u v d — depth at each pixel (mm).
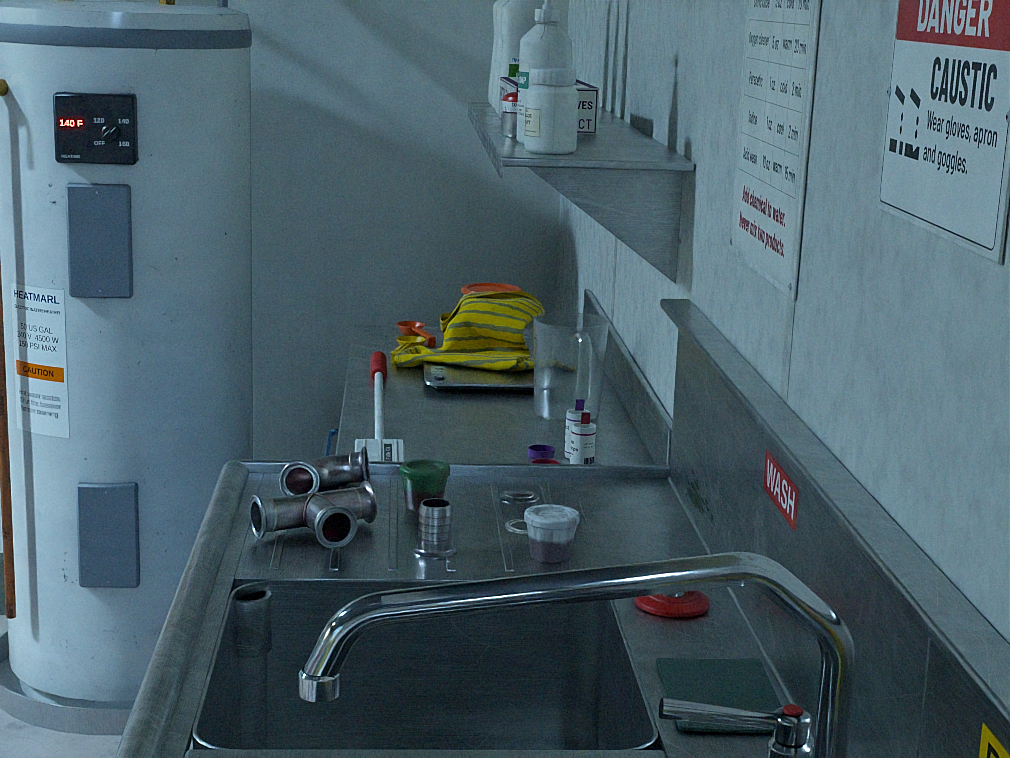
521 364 2626
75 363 3106
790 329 1511
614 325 2726
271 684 1703
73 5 2968
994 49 998
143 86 2991
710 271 1902
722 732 1361
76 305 3077
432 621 1699
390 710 1719
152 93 3001
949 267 1083
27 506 3234
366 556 1754
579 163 1996
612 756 1310
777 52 1568
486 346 2774
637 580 1035
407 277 3698
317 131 3602
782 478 1475
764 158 1615
